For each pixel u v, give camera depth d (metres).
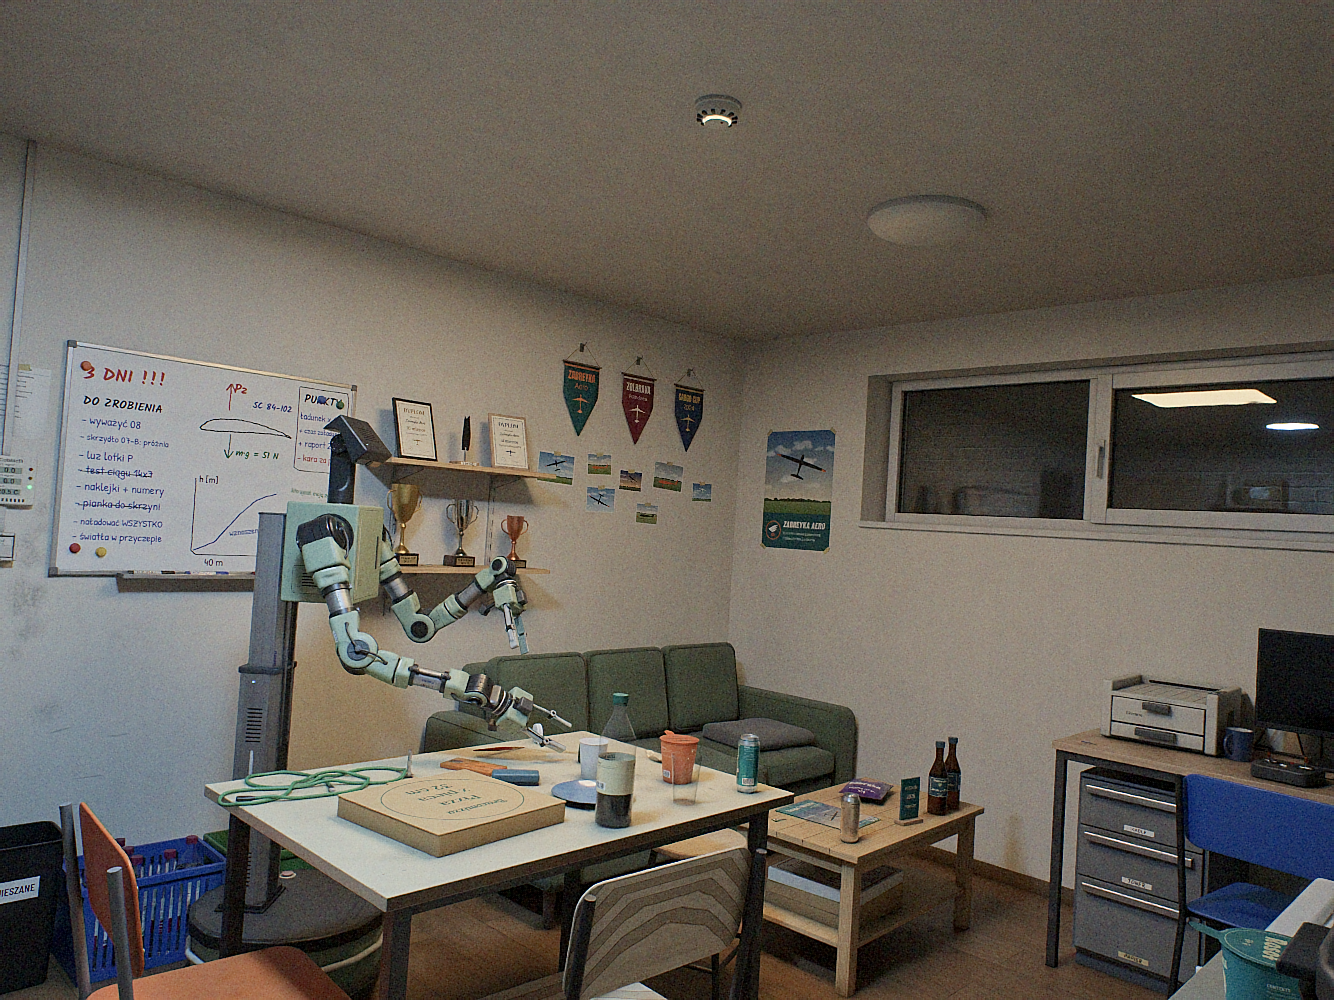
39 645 2.834
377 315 3.583
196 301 3.125
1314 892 1.556
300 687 3.404
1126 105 2.148
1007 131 2.320
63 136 2.738
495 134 2.531
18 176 2.770
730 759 3.950
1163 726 3.187
